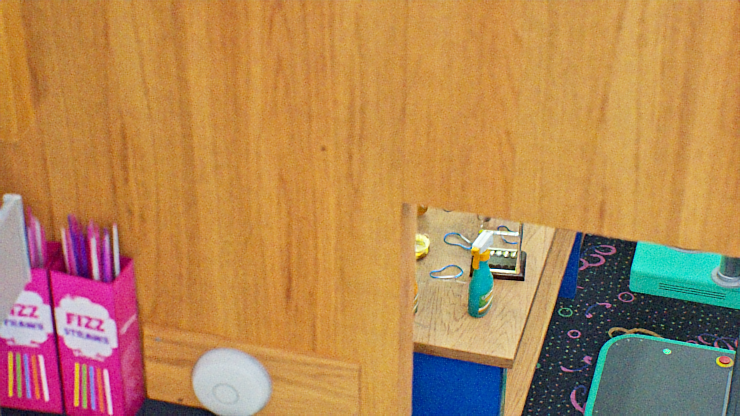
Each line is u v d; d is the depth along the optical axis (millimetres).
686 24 2316
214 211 2701
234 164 2639
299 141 2584
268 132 2589
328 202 2634
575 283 5802
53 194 2764
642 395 5056
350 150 2570
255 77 2540
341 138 2561
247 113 2579
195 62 2552
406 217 2651
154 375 2914
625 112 2415
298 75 2518
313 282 2730
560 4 2346
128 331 2814
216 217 2706
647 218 2504
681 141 2418
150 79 2590
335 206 2635
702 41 2324
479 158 2519
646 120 2413
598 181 2489
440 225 4671
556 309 5795
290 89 2536
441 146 2524
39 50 2612
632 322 5745
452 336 4293
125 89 2612
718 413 4999
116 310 2750
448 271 4507
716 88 2358
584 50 2376
